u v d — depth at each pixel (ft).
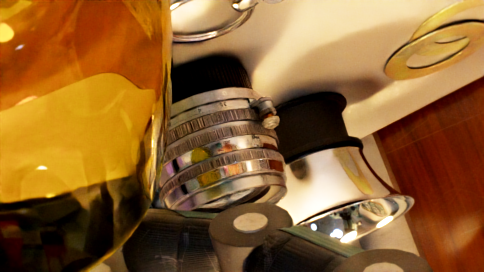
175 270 0.717
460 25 1.136
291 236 0.683
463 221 1.397
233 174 0.954
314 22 1.010
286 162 1.209
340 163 1.184
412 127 1.469
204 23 0.927
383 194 1.150
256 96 1.018
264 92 1.157
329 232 1.328
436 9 1.084
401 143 1.475
